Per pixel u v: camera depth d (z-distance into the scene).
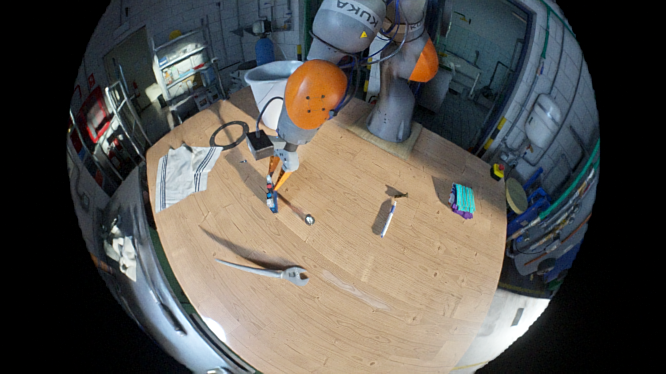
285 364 0.125
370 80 1.629
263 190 0.545
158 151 0.621
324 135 0.767
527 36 0.395
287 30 1.728
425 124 2.424
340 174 0.615
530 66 0.493
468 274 0.307
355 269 0.375
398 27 0.338
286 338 0.204
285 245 0.416
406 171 0.634
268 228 0.449
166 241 0.318
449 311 0.227
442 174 0.623
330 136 0.764
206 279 0.282
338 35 0.261
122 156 1.094
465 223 0.451
